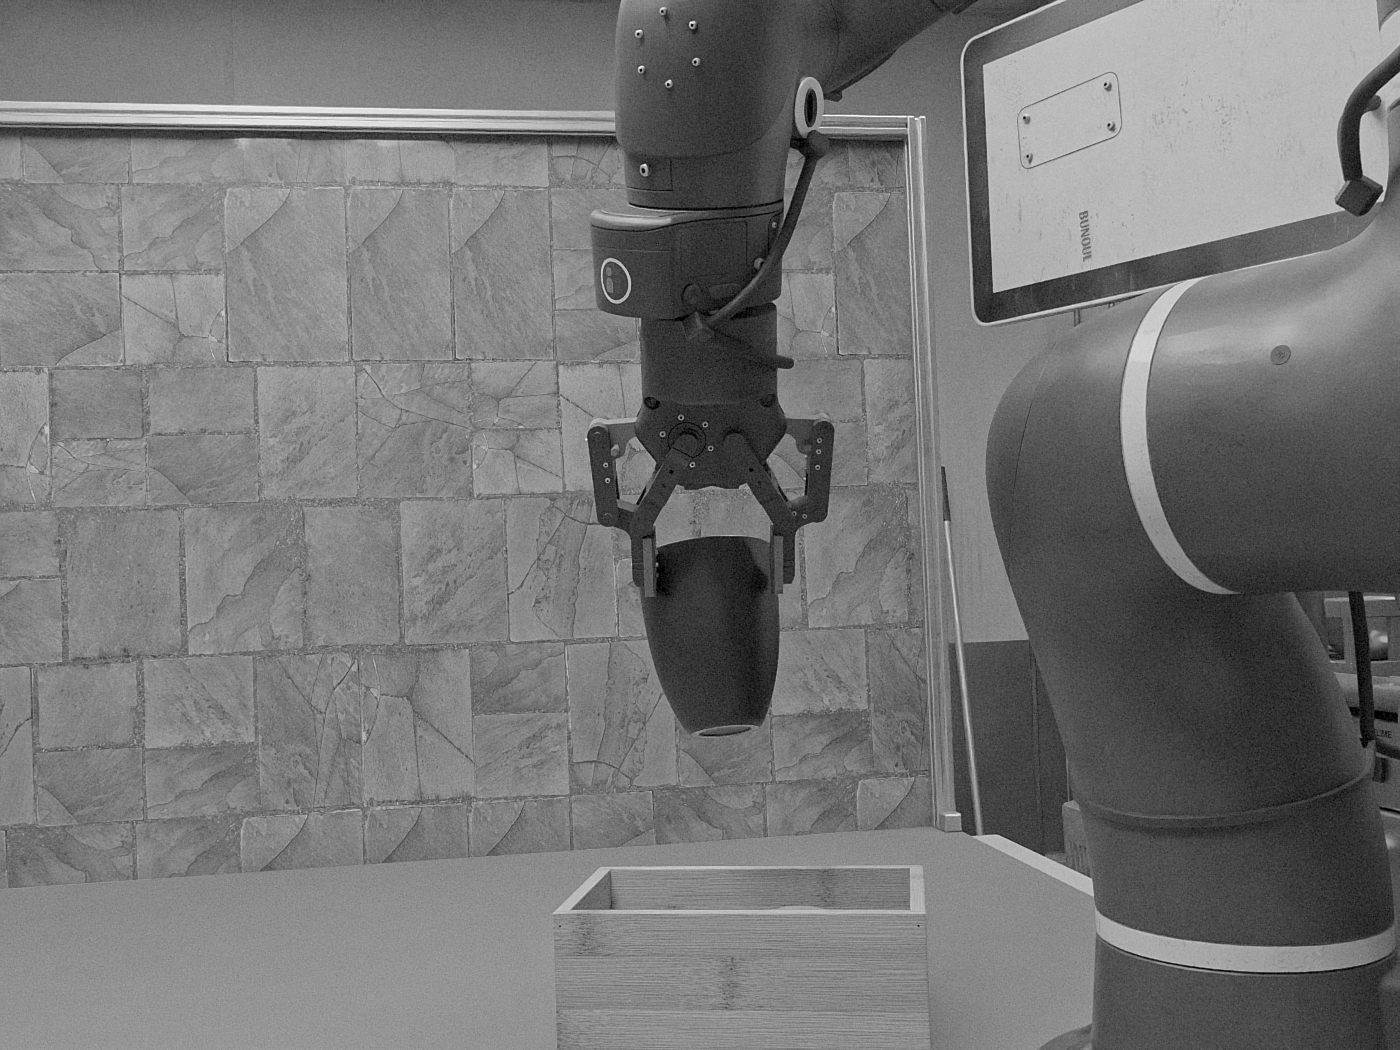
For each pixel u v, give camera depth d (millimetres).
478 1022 849
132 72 3668
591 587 1393
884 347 1451
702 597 803
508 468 1385
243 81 3717
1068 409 588
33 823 1303
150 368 1335
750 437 773
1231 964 623
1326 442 498
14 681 1305
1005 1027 804
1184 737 636
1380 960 633
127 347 1333
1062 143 730
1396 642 1765
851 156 1454
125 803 1316
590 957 762
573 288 1403
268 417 1351
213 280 1348
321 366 1361
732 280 716
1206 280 576
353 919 1126
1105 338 585
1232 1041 620
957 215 4055
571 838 1380
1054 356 610
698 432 772
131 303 1335
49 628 1312
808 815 1419
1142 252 693
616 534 1399
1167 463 548
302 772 1343
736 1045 749
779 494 782
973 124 778
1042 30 740
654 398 767
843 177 1452
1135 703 643
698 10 668
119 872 1313
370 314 1370
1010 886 1156
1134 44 695
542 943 1029
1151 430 551
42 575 1313
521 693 1378
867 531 1441
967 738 3812
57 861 1305
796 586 1426
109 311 1332
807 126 739
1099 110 712
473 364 1384
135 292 1336
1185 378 542
